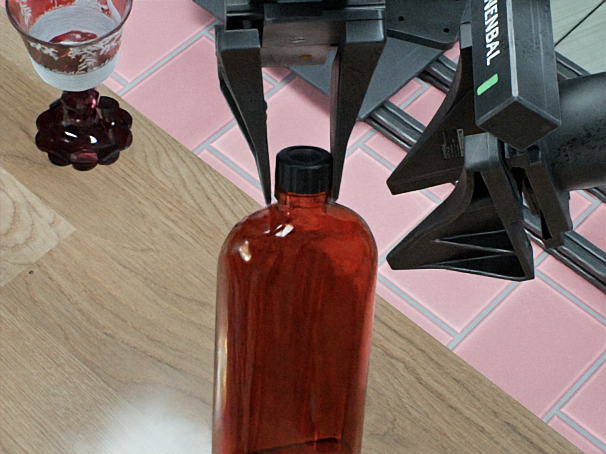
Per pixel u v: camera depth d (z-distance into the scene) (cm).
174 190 117.6
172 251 114.2
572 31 252.1
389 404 107.3
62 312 110.5
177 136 121.0
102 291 111.8
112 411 105.9
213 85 124.3
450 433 106.1
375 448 105.2
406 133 119.7
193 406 106.4
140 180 118.0
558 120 64.0
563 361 110.2
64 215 115.7
